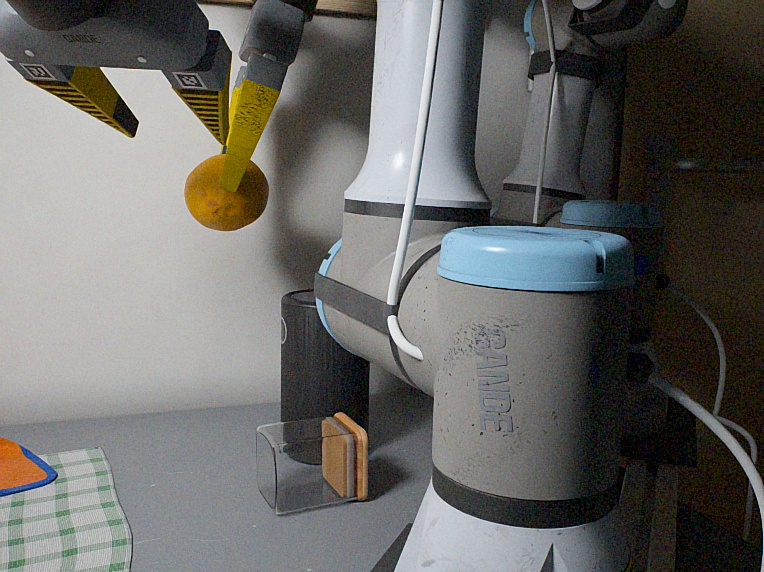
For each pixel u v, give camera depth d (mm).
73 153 781
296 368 697
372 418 840
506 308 316
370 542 565
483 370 325
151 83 796
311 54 850
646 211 662
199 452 731
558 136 774
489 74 929
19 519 586
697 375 1123
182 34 451
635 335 679
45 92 763
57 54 472
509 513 329
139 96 794
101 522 583
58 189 781
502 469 326
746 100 1073
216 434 780
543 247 310
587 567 329
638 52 998
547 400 318
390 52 423
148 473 680
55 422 804
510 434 323
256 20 628
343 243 448
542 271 310
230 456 723
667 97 1026
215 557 539
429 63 371
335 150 877
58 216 786
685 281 1087
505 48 931
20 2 410
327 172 878
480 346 324
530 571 325
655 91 1017
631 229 659
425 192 415
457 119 425
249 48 643
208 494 640
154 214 818
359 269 432
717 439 1157
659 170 1029
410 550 382
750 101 1076
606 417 330
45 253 787
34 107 762
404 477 684
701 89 1043
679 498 1150
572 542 329
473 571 332
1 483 641
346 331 452
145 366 841
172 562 531
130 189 806
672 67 1021
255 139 643
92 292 809
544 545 326
